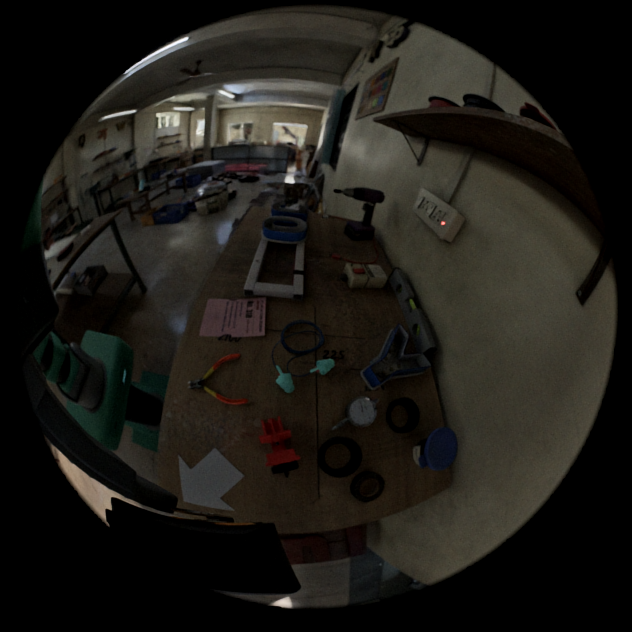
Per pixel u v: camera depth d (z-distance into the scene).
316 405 0.302
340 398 0.317
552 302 0.112
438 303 0.416
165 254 1.541
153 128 2.017
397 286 0.539
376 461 0.243
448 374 0.347
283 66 1.305
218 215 2.222
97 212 1.663
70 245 0.322
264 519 0.145
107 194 1.764
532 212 0.128
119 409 0.255
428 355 0.389
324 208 2.313
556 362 0.090
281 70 1.406
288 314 0.419
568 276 0.074
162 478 0.137
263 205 2.624
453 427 0.281
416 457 0.230
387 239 0.706
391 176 0.645
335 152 2.477
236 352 0.336
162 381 0.736
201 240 1.782
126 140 1.375
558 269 0.095
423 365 0.374
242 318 0.386
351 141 1.233
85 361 0.185
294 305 0.439
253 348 0.349
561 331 0.089
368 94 0.716
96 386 0.202
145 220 1.790
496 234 0.229
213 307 0.388
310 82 1.782
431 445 0.216
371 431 0.282
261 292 0.427
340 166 1.615
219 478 0.179
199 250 1.664
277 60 1.037
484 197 0.239
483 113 0.067
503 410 0.174
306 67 1.362
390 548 0.188
